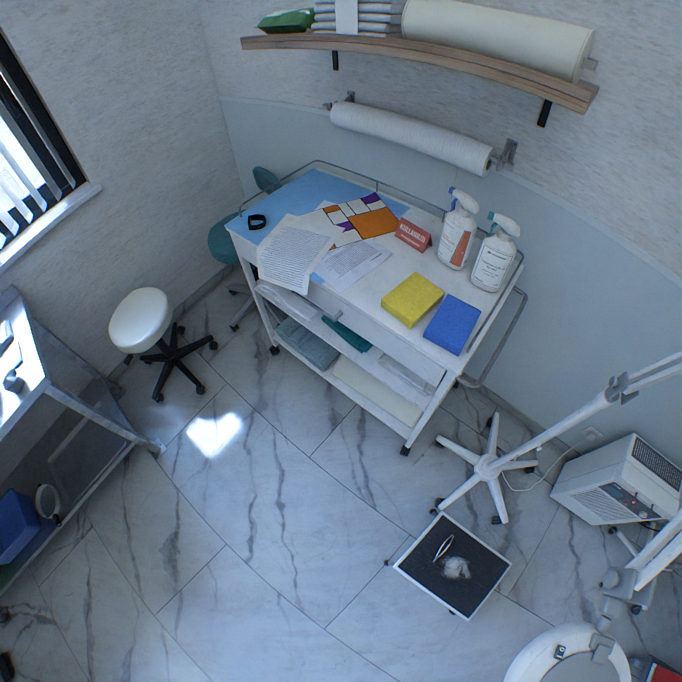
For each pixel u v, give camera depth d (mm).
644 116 404
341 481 1440
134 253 1432
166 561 1212
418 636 1030
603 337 865
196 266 1850
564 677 240
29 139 781
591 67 305
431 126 716
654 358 742
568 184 650
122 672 881
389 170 1042
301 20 534
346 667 966
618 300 744
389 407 1397
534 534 1225
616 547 1111
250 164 1539
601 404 602
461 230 779
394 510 1358
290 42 557
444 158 740
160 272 1646
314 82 913
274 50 876
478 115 684
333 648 1018
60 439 1305
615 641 248
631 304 715
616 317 783
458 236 800
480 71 397
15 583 1031
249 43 613
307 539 1300
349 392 1487
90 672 856
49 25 547
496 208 871
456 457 1468
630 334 773
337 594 1159
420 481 1421
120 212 1235
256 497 1403
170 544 1260
